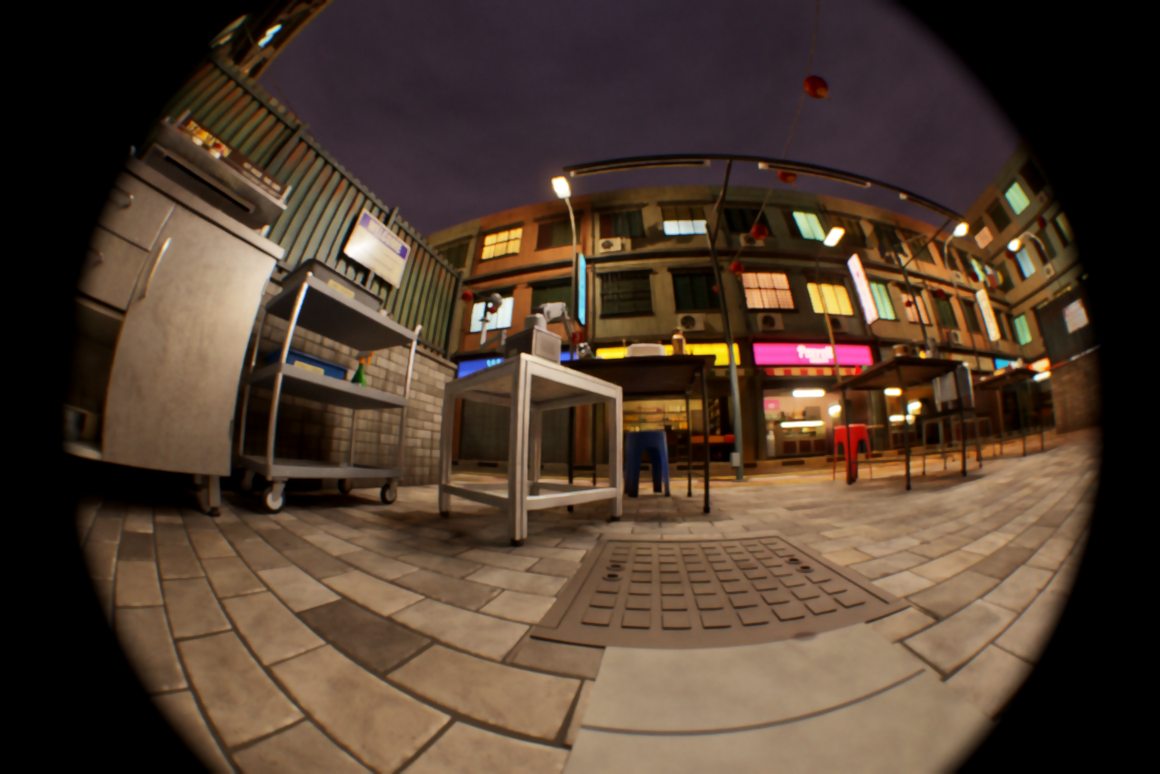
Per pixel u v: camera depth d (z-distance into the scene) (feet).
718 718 0.545
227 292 1.424
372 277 5.537
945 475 3.528
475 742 0.470
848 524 2.392
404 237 6.619
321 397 3.545
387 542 2.215
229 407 1.583
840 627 0.819
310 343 4.039
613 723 0.590
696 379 5.211
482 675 0.803
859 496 3.757
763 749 0.365
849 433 5.941
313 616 0.844
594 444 6.782
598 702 0.694
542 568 2.059
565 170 7.289
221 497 1.925
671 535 3.014
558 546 2.669
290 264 3.549
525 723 0.584
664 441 6.627
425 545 2.332
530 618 1.295
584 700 0.706
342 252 4.741
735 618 1.187
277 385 2.232
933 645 0.377
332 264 4.536
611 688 0.768
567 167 7.219
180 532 0.765
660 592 1.625
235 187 1.537
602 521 3.848
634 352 4.875
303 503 2.929
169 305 0.796
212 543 0.941
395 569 1.671
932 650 0.359
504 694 0.713
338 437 4.700
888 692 0.331
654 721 0.583
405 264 6.789
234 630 0.449
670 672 0.834
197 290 1.075
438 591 1.474
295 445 3.734
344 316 3.410
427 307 7.820
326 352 4.416
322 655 0.622
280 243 3.219
